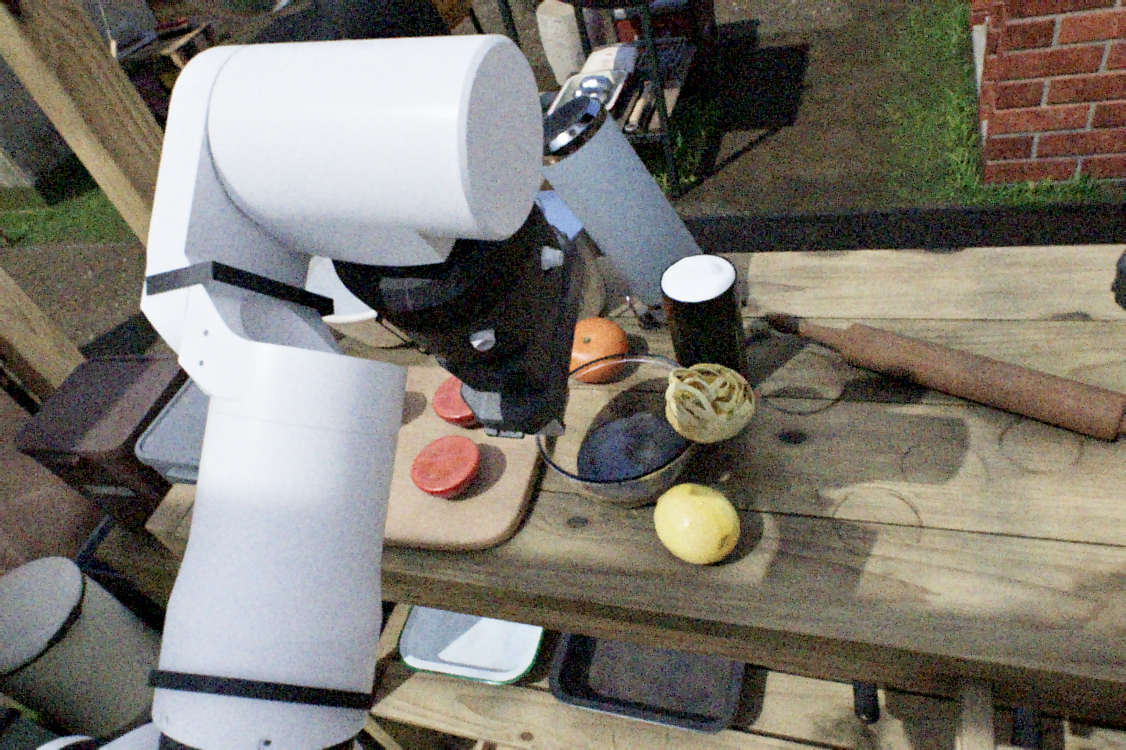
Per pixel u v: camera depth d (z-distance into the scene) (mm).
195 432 1134
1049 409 611
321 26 4765
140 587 1471
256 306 285
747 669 1045
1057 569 552
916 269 797
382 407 263
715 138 2695
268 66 258
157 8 6301
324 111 245
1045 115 1967
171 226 263
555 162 688
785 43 3054
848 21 3048
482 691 1121
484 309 331
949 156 2285
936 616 551
